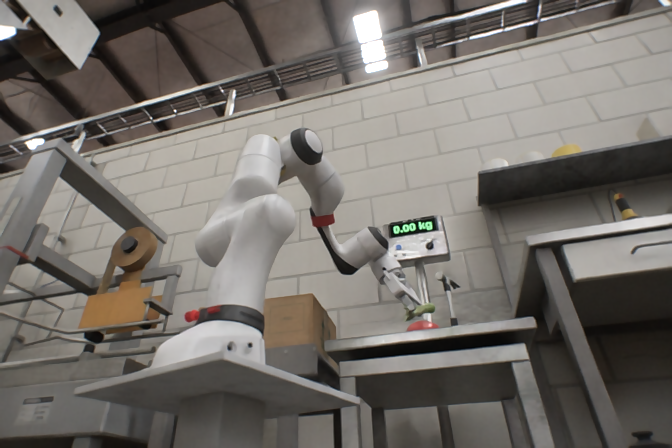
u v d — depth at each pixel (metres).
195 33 8.342
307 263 2.158
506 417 1.208
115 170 3.135
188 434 0.640
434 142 2.375
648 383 1.457
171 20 8.115
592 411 0.933
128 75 9.009
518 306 1.505
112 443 1.157
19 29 5.188
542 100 2.321
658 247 1.067
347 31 8.550
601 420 0.907
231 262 0.789
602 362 1.533
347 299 1.977
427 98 2.594
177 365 0.549
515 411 1.209
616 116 2.118
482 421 1.536
